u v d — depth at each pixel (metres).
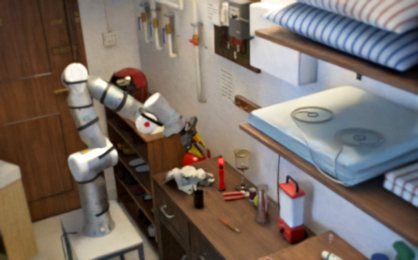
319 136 1.385
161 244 2.836
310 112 1.532
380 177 1.283
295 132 1.416
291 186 2.075
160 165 2.998
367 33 1.186
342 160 1.244
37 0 3.203
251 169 2.558
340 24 1.253
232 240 2.156
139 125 2.317
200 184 2.587
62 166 3.706
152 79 3.550
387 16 1.075
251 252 2.079
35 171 3.619
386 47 1.132
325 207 2.066
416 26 1.067
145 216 3.553
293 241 2.115
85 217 2.361
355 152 1.279
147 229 3.518
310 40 1.385
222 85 2.616
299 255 1.928
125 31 3.553
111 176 3.928
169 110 2.333
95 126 2.272
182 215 2.395
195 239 2.314
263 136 1.528
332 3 1.215
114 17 3.478
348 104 1.581
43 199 3.730
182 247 2.521
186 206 2.408
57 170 3.699
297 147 1.400
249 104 2.357
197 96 2.809
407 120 1.445
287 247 2.099
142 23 3.457
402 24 1.048
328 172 1.314
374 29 1.187
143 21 3.291
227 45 2.412
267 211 2.264
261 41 2.018
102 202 2.333
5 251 3.427
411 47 1.116
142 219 3.631
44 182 3.684
